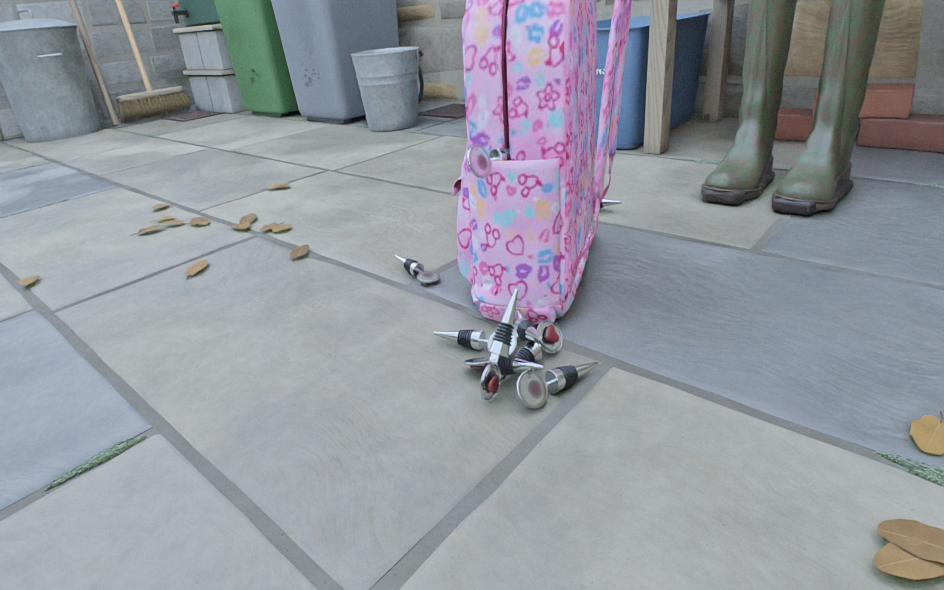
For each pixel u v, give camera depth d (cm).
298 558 49.8
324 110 250.1
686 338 75.1
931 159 134.3
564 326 80.4
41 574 50.2
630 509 51.2
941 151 137.5
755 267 92.0
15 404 74.3
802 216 109.6
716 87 184.6
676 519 49.8
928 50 157.5
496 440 60.8
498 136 74.6
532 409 64.9
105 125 309.1
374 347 79.7
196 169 191.5
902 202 111.7
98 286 107.6
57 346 87.8
